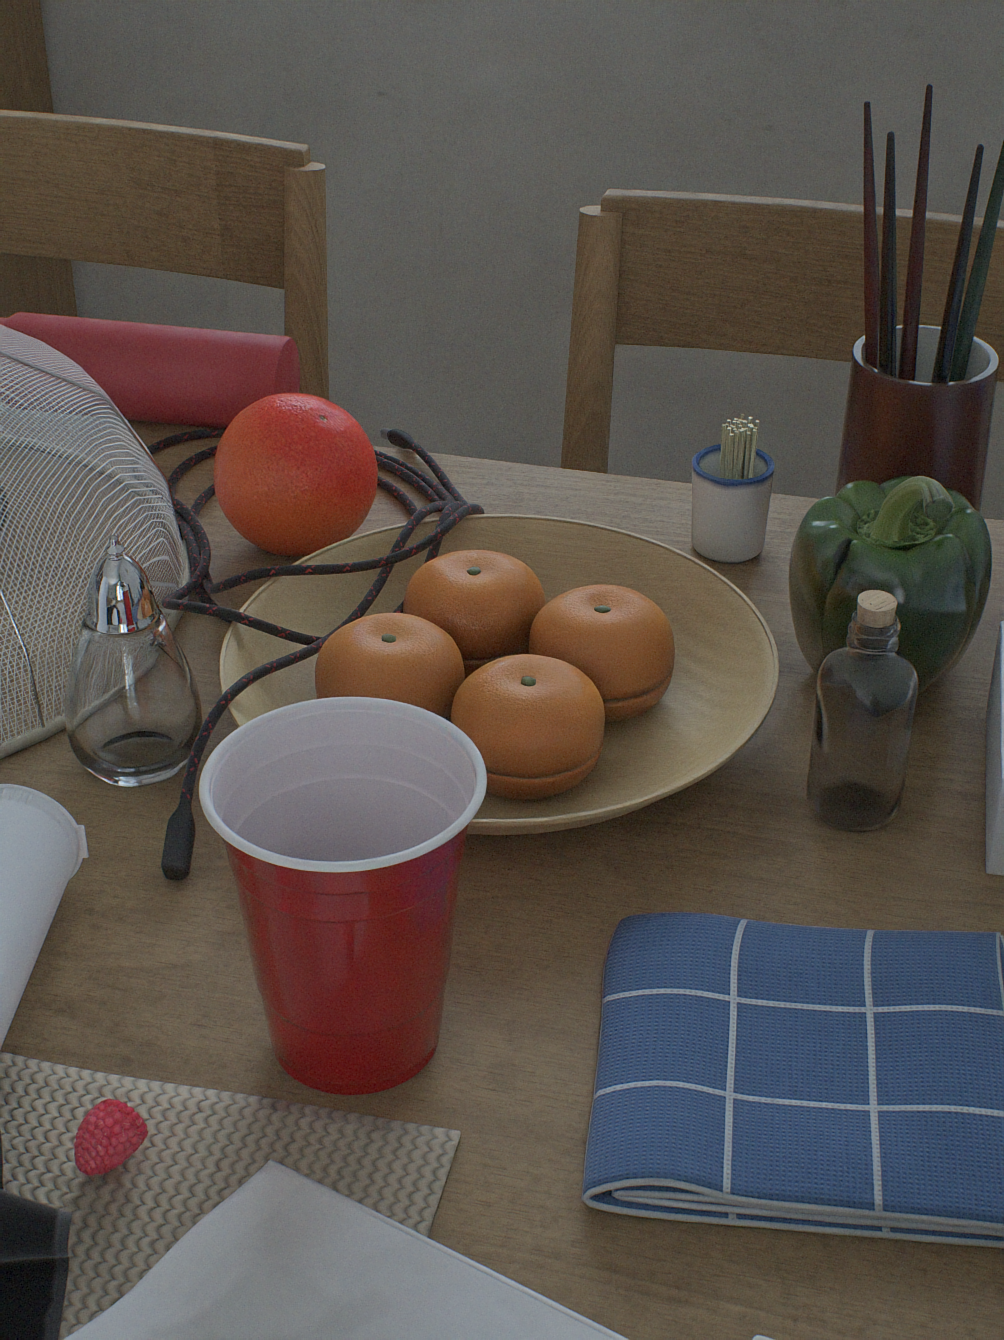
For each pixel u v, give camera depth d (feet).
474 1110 2.408
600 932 2.665
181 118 6.923
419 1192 2.292
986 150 6.352
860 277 4.051
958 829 2.843
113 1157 2.284
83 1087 2.422
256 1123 2.376
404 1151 2.342
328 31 6.642
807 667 3.168
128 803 2.884
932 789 2.917
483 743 2.804
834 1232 2.256
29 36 6.740
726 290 4.123
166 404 3.735
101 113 6.982
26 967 2.472
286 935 2.276
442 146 6.758
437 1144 2.351
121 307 7.363
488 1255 2.234
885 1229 2.256
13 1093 2.414
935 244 3.977
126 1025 2.522
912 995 2.516
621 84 6.509
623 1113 2.354
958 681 3.138
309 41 6.675
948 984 2.527
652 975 2.551
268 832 2.437
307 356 4.385
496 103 6.638
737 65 6.392
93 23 6.817
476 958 2.623
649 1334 2.150
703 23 6.349
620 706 2.970
